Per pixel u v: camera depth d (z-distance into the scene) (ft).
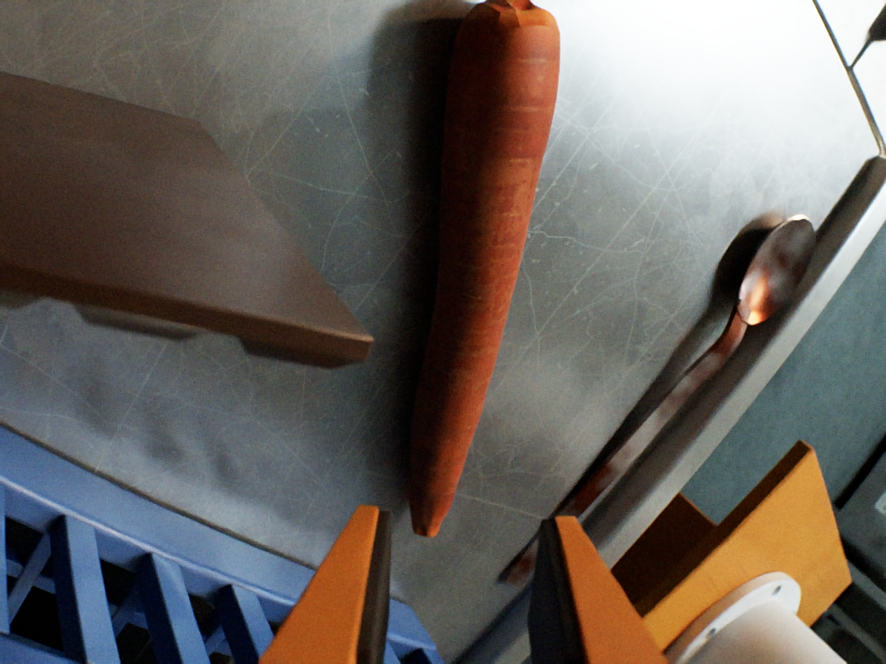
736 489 6.674
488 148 0.634
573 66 0.725
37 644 0.711
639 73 0.763
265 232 0.363
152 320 0.244
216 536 0.760
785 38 0.831
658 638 1.349
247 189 0.432
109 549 0.630
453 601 1.005
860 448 7.652
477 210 0.665
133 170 0.372
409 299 0.763
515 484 0.952
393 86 0.655
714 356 0.968
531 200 0.685
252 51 0.585
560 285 0.842
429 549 0.937
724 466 6.395
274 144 0.631
